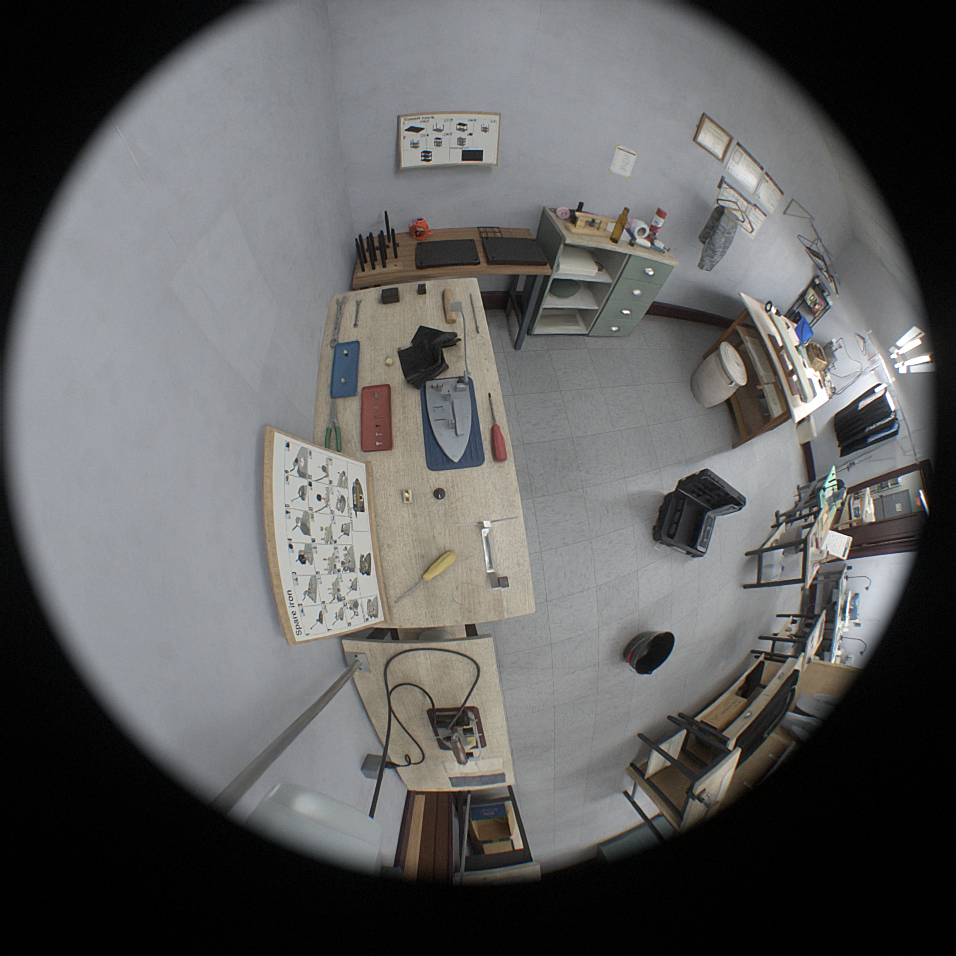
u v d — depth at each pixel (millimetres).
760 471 1702
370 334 944
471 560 704
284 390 639
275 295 566
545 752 796
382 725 439
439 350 861
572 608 1365
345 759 206
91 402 67
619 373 1961
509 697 1101
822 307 1054
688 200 1029
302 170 527
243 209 326
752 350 1464
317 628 414
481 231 1405
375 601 614
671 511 1576
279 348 612
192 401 285
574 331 1950
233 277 370
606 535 1538
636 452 1742
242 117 143
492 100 648
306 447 583
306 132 432
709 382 1699
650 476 1682
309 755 137
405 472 783
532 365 1937
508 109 701
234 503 371
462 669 571
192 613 156
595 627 1304
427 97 607
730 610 1189
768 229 870
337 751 213
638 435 1788
